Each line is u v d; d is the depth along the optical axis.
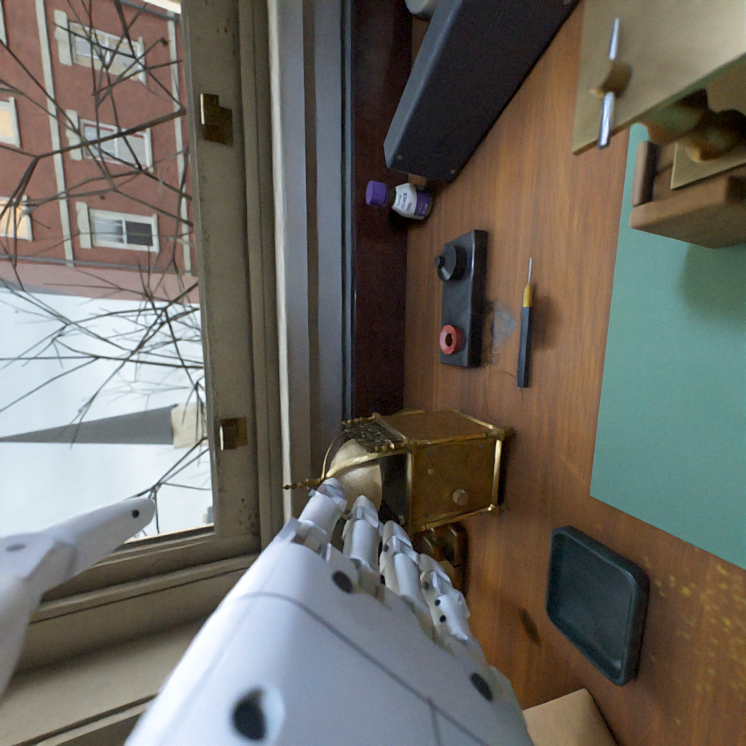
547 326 0.211
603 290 0.176
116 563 0.459
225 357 0.480
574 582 0.196
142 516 0.093
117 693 0.388
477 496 0.241
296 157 0.336
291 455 0.377
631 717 0.171
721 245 0.125
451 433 0.231
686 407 0.142
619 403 0.168
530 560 0.232
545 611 0.205
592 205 0.180
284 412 0.407
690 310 0.139
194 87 0.423
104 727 0.359
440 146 0.263
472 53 0.199
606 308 0.175
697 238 0.117
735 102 0.084
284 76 0.322
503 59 0.205
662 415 0.150
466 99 0.227
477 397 0.282
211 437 0.491
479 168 0.268
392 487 0.238
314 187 0.368
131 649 0.442
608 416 0.174
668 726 0.155
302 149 0.338
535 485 0.226
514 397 0.241
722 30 0.054
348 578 0.072
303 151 0.338
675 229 0.108
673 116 0.075
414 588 0.101
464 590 0.312
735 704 0.132
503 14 0.182
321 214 0.377
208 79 0.428
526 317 0.220
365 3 0.342
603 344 0.177
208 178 0.442
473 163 0.275
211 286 0.461
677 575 0.149
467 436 0.225
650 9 0.063
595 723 0.183
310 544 0.084
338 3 0.358
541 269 0.214
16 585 0.054
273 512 0.518
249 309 0.485
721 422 0.131
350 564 0.086
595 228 0.179
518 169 0.229
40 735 0.347
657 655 0.158
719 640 0.136
